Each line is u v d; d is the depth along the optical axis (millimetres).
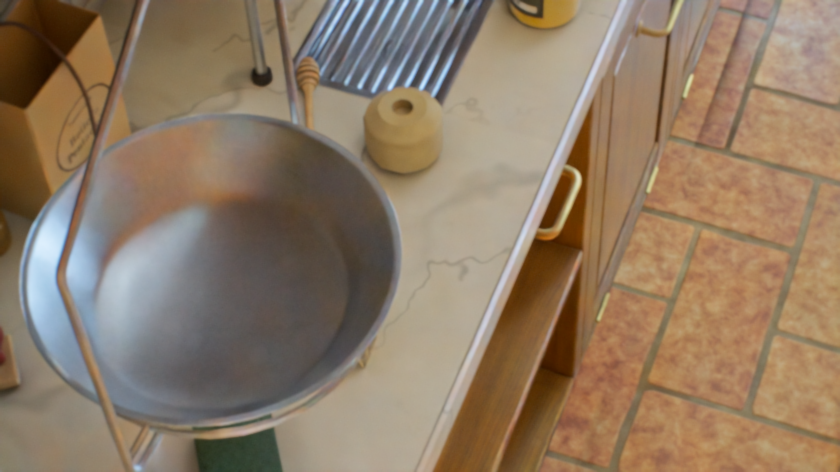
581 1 1652
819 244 2577
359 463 1351
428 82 1633
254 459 1319
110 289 1186
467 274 1459
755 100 2756
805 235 2590
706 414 2403
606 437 2386
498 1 1655
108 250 1197
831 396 2414
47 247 1156
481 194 1511
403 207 1505
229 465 1316
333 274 1187
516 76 1595
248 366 1152
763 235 2590
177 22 1651
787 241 2582
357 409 1381
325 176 1198
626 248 2583
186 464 1354
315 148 1199
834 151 2687
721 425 2392
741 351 2465
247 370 1150
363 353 1139
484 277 1457
